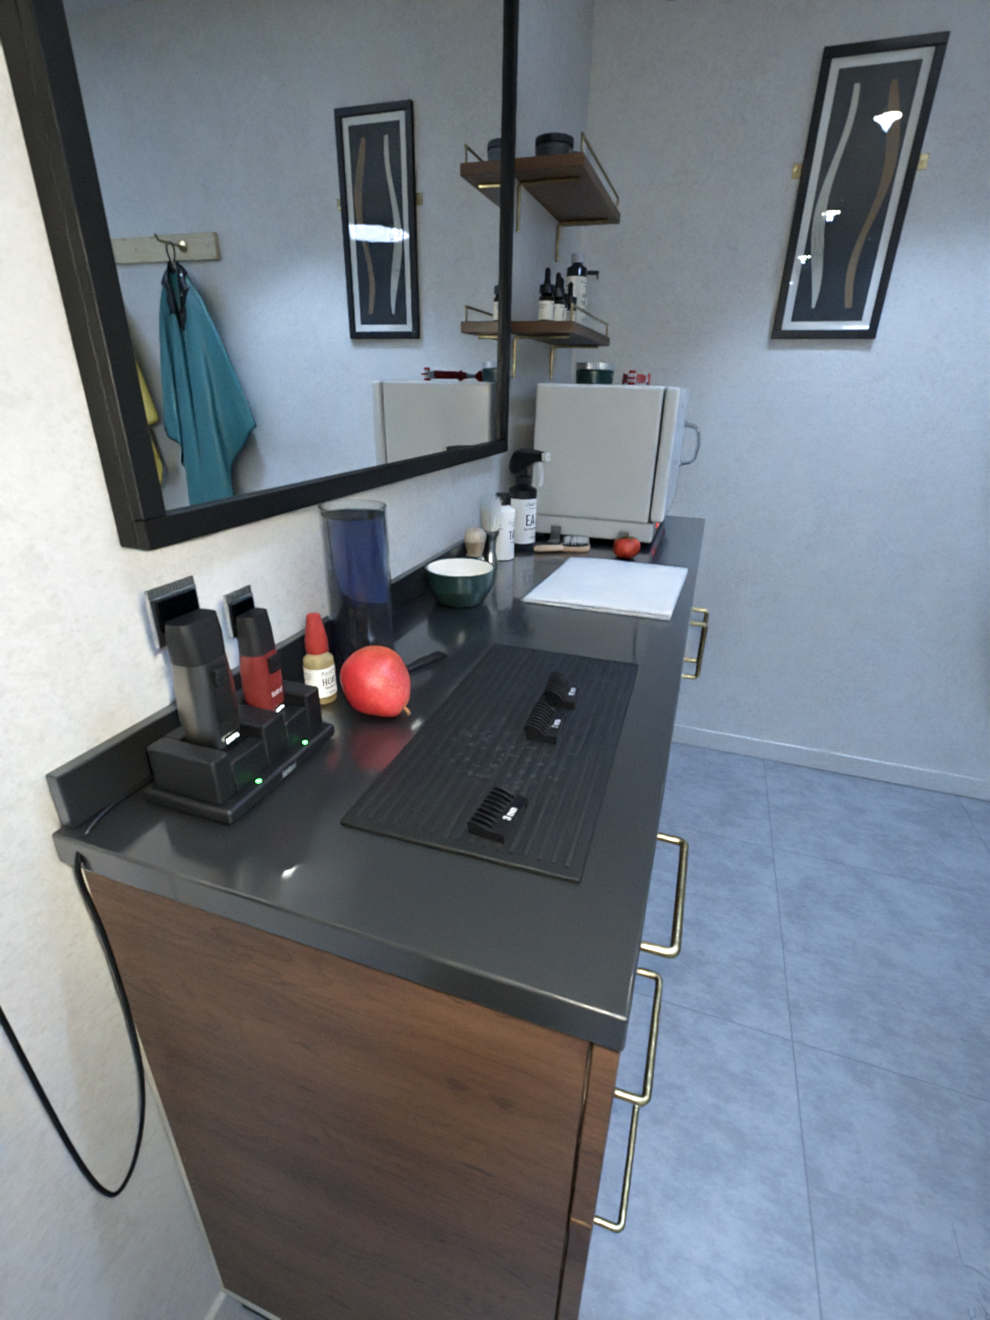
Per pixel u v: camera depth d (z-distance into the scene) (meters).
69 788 0.475
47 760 0.483
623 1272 0.905
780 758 2.156
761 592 1.974
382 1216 0.565
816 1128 1.088
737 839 1.785
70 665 0.490
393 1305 0.636
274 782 0.532
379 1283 0.626
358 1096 0.497
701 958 1.409
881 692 1.970
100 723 0.523
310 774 0.559
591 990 0.364
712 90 1.547
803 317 1.655
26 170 0.408
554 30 1.312
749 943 1.450
